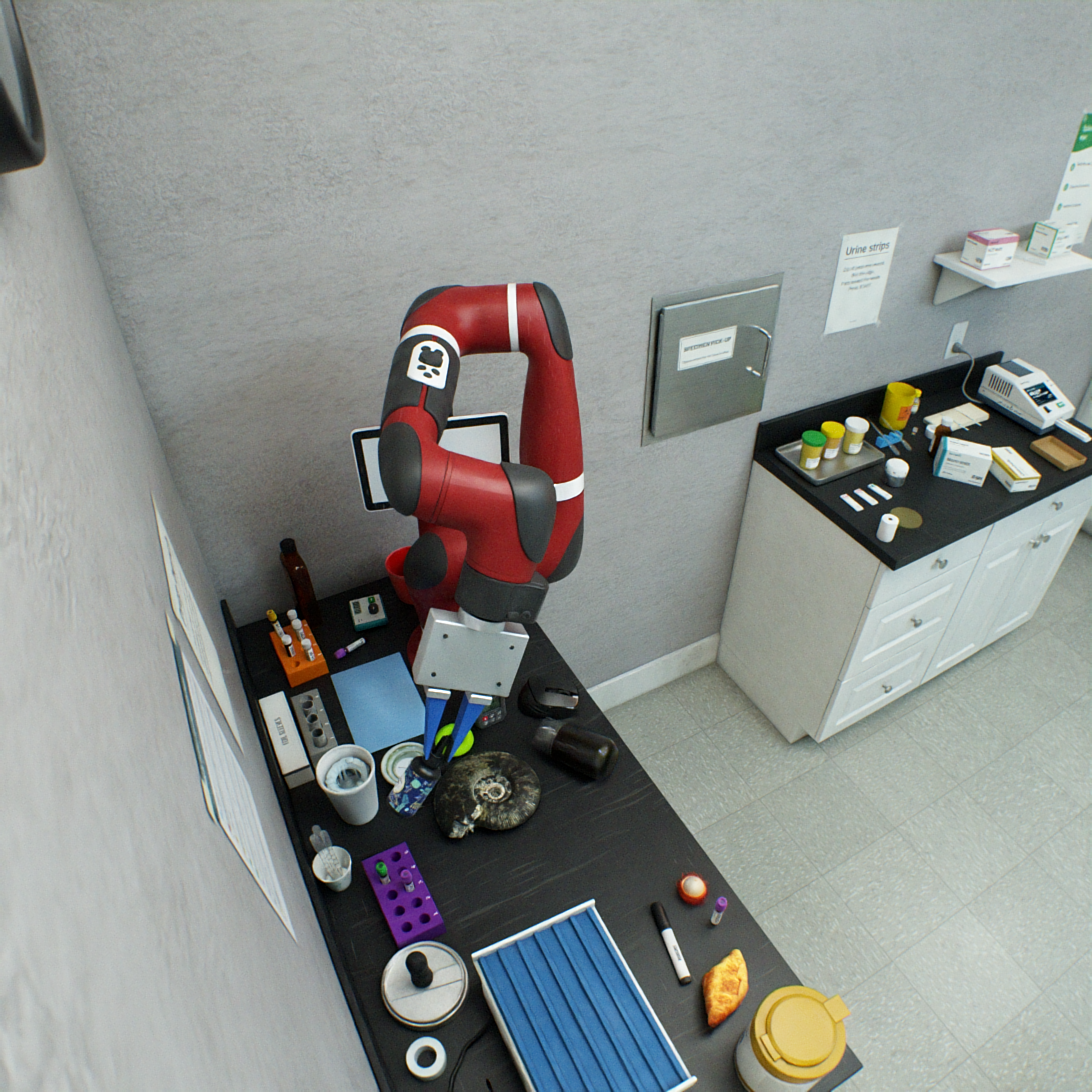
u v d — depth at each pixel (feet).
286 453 4.932
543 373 3.770
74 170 3.391
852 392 7.384
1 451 1.060
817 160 5.486
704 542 7.673
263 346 4.431
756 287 5.956
